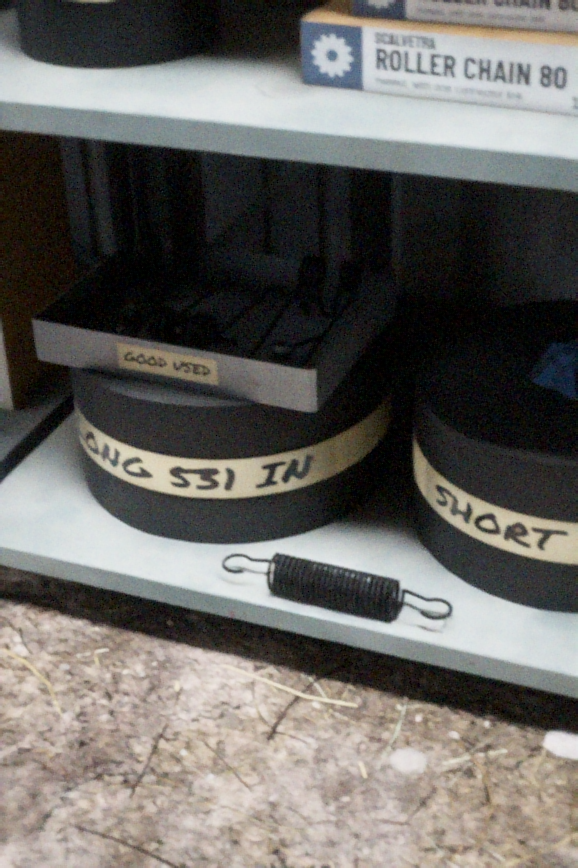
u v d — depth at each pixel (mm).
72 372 1604
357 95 1256
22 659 1574
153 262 1692
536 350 1555
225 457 1512
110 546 1578
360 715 1476
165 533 1584
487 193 1977
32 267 1828
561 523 1390
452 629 1433
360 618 1454
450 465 1446
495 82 1203
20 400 1853
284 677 1531
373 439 1602
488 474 1406
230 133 1215
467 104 1223
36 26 1358
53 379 1910
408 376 1879
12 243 1771
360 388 1548
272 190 1851
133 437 1532
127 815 1371
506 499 1406
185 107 1246
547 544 1408
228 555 1516
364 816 1358
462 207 2004
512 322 1614
